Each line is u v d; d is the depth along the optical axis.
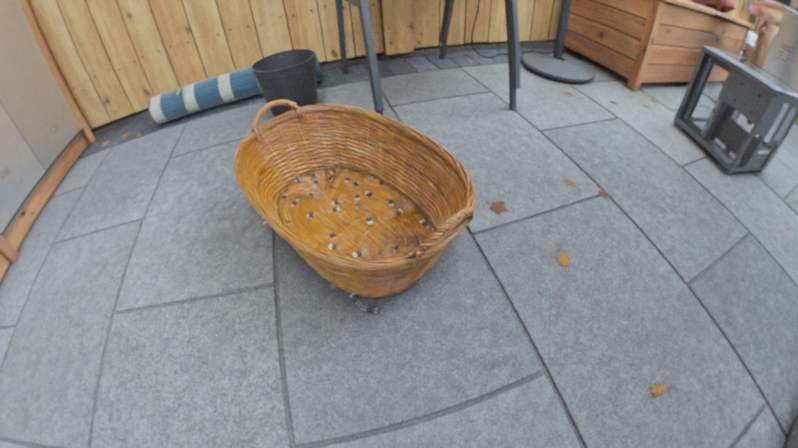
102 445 0.321
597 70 1.279
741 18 1.584
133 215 0.745
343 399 0.410
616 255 0.540
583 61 1.370
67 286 0.566
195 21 1.057
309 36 1.246
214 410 0.393
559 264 0.545
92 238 0.688
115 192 0.837
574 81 1.122
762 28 0.649
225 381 0.430
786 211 0.526
